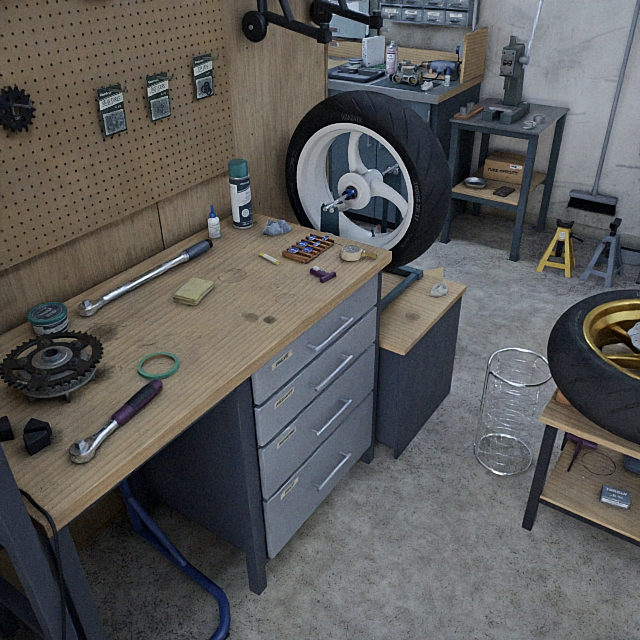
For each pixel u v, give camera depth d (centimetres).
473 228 408.6
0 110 137.5
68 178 158.5
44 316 154.2
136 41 163.0
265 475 169.0
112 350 150.0
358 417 210.3
